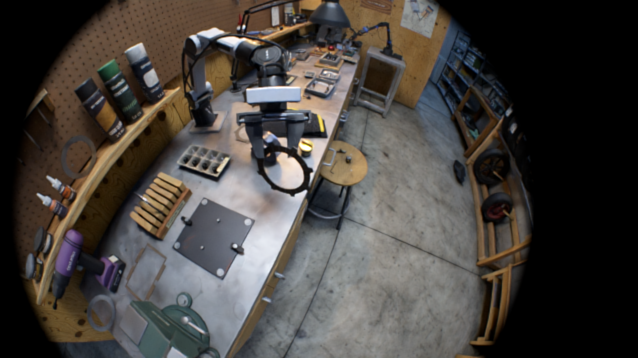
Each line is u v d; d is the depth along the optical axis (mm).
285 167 616
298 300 1208
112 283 416
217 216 536
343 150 991
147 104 492
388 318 1073
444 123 2147
